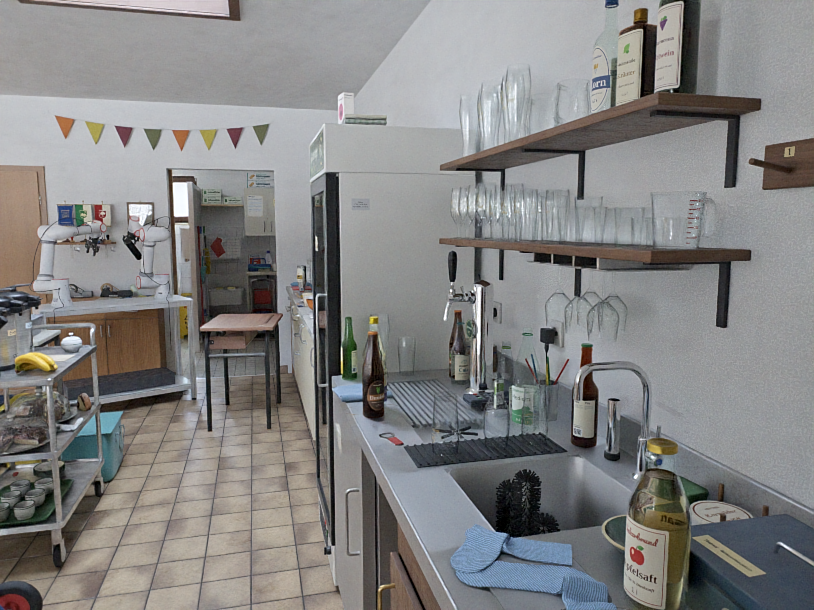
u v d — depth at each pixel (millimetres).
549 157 1855
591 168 1669
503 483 1395
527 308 2089
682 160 1316
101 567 2635
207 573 2588
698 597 881
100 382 4810
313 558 2704
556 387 1761
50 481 2944
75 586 2496
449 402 1972
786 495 1083
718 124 1212
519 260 2140
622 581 970
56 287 4608
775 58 1076
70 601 2399
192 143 5656
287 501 3267
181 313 8054
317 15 3277
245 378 5925
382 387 1796
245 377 5964
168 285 5122
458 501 1253
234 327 4300
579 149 1664
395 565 1420
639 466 1353
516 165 2096
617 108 1167
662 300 1396
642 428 1348
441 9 2905
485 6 2371
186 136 5612
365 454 1623
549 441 1594
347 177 2267
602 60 1339
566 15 1774
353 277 2316
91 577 2560
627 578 897
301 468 3713
